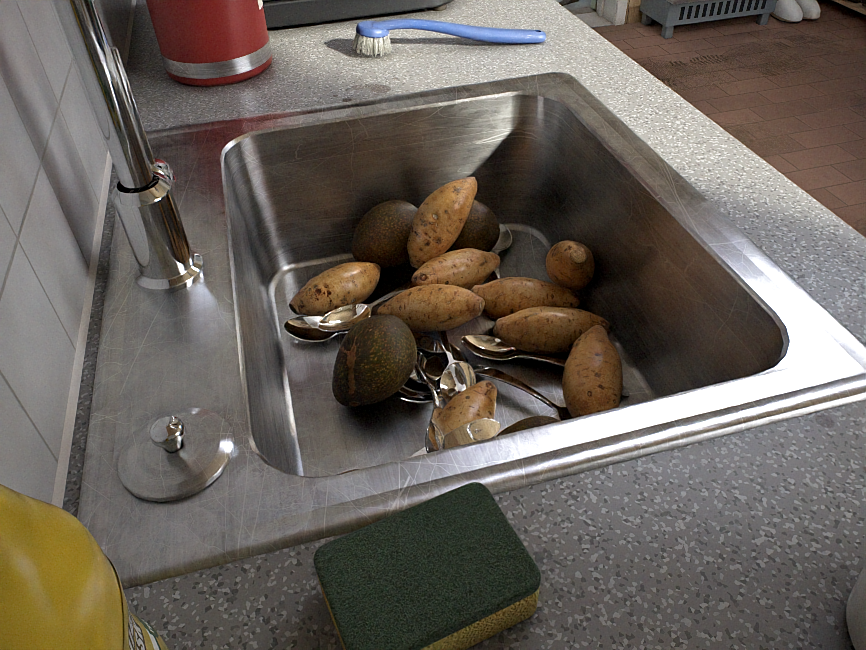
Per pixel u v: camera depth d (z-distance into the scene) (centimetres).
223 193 64.5
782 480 39.5
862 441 41.3
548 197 84.1
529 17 97.9
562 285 73.4
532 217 87.6
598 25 349.6
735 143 68.8
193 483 39.7
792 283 51.8
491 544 33.6
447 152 81.1
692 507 38.4
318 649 33.3
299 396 68.5
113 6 91.0
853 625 32.1
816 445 41.2
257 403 49.3
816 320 48.9
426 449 54.9
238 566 36.6
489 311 72.6
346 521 38.0
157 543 37.5
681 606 34.2
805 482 39.3
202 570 36.5
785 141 255.1
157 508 39.2
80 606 20.9
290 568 36.4
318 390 69.0
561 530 37.6
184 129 74.4
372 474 40.4
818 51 316.6
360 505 38.7
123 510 39.1
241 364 47.8
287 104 79.1
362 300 76.9
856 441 41.3
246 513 38.7
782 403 43.2
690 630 33.3
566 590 35.0
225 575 36.3
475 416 59.0
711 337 57.1
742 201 61.0
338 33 95.6
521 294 71.4
